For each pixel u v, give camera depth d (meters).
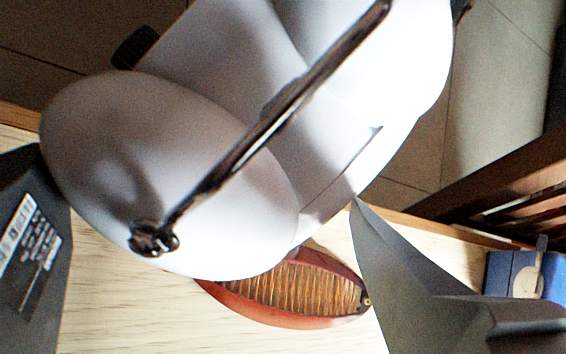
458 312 0.075
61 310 0.070
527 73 1.113
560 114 1.138
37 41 0.526
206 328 0.239
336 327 0.296
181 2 0.608
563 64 1.089
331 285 0.277
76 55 0.552
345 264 0.288
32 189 0.062
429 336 0.088
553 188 1.169
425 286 0.084
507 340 0.073
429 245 0.333
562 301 0.318
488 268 0.377
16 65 0.520
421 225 0.323
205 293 0.234
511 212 0.434
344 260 0.287
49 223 0.066
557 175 0.279
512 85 1.088
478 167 1.085
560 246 0.603
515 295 0.337
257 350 0.263
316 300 0.280
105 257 0.200
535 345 0.076
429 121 0.948
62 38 0.540
